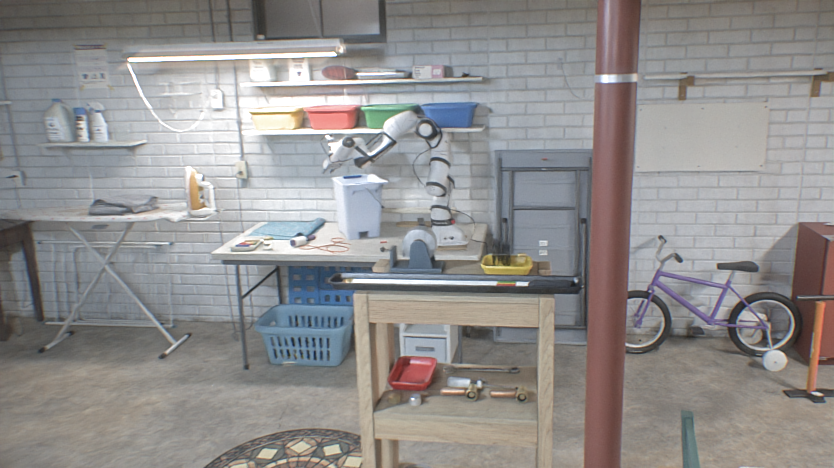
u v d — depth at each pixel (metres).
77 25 4.542
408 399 1.956
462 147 4.358
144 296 4.951
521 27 4.134
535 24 4.123
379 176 4.488
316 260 3.846
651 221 4.294
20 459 3.272
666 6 3.990
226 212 4.702
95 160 4.753
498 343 4.407
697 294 4.365
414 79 4.102
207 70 4.484
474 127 4.105
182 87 4.536
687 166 4.152
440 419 1.865
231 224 4.718
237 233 4.733
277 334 4.095
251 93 4.477
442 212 3.876
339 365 4.158
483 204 4.426
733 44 3.991
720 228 4.243
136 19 4.473
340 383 3.926
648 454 3.149
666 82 4.088
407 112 3.774
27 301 5.109
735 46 3.987
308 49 3.676
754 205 4.181
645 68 4.088
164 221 4.092
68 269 4.989
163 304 4.949
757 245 4.235
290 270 4.694
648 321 4.449
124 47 4.530
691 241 4.287
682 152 4.137
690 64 4.045
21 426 3.573
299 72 4.323
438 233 3.889
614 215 1.549
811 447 3.174
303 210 4.622
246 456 3.220
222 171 4.635
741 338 4.100
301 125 4.382
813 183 4.102
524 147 4.301
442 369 2.138
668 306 4.411
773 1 3.904
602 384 1.650
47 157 4.801
